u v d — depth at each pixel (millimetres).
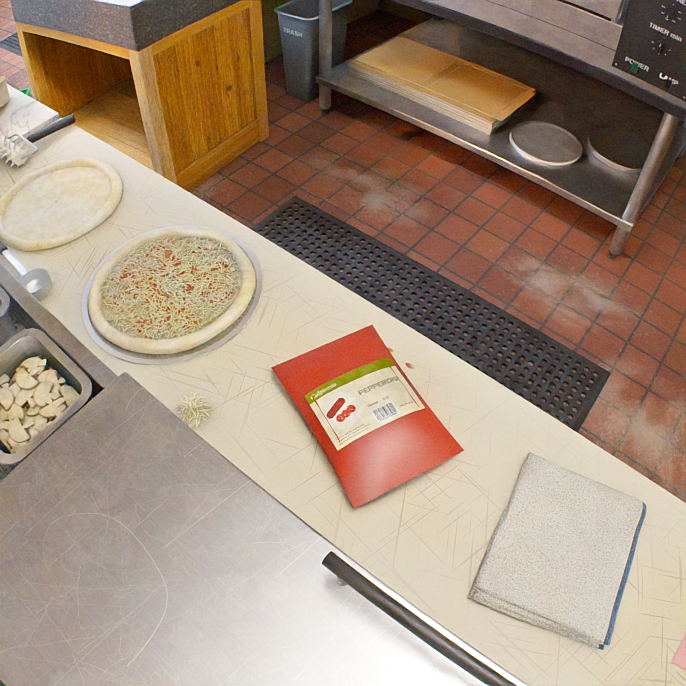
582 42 1875
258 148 2824
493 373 2079
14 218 1156
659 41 1667
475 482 853
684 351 2179
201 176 2619
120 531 590
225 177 2683
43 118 1400
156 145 2277
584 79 2990
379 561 781
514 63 3035
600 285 2365
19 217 1158
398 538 801
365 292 2290
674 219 2657
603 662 696
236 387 935
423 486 848
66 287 1048
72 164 1256
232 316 997
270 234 2450
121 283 1039
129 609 542
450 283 2323
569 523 806
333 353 929
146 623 535
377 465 821
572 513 815
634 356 2155
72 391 760
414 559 783
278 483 843
